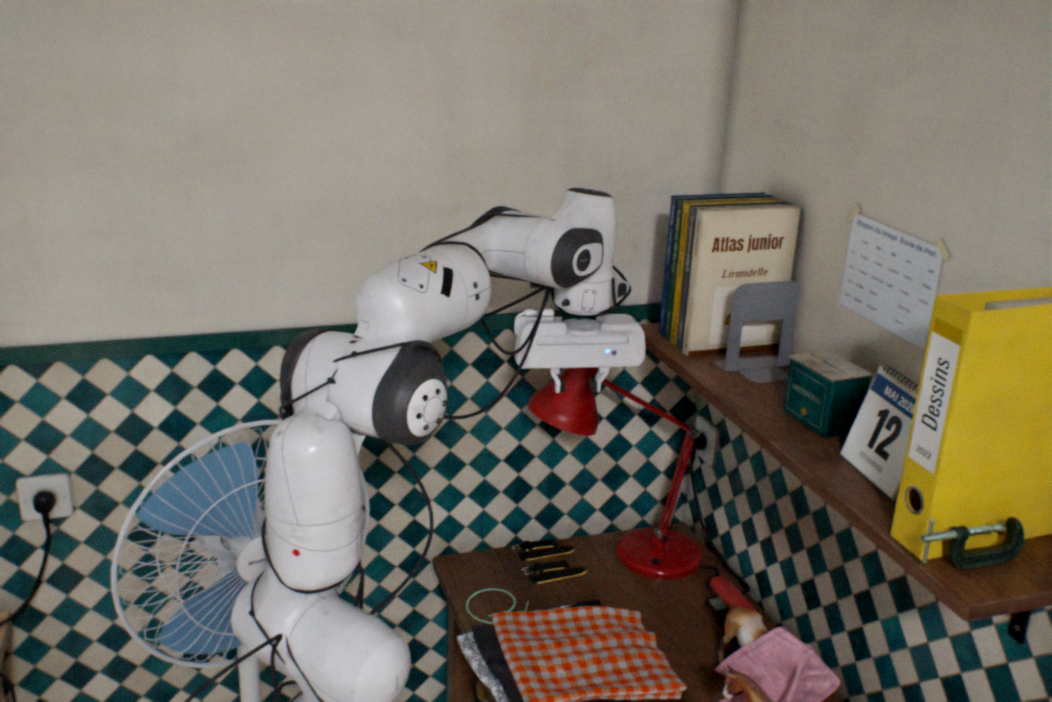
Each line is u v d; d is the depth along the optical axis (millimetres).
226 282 1780
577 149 1890
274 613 1244
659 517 2248
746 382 1666
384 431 1166
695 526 2212
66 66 1588
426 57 1748
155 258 1729
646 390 2121
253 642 1275
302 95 1709
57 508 1819
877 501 1317
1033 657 1323
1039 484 1220
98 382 1774
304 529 1168
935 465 1156
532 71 1813
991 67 1315
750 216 1703
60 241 1674
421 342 1193
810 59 1686
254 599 1265
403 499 2038
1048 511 1243
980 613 1118
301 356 1228
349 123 1748
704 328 1753
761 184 1857
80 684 1966
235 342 1816
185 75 1644
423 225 1851
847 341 1648
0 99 1576
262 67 1674
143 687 2009
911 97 1462
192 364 1813
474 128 1817
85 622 1924
